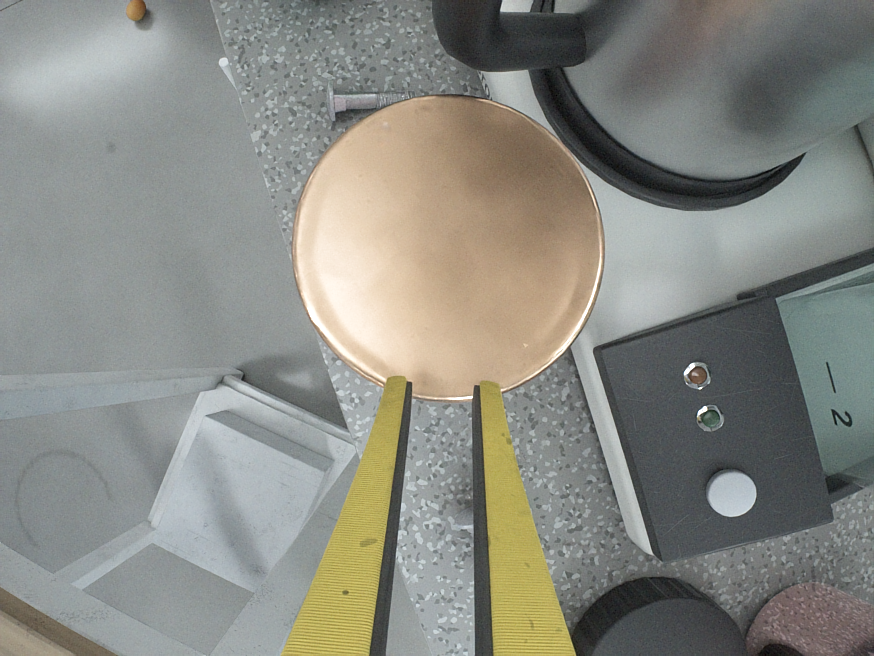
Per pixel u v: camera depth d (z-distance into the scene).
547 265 0.138
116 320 1.131
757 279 0.206
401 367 0.136
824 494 0.173
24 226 1.134
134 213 1.142
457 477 0.234
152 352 1.130
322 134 0.240
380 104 0.234
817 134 0.145
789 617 0.216
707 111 0.146
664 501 0.188
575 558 0.234
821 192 0.208
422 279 0.137
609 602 0.226
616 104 0.171
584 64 0.172
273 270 1.145
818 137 0.148
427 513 0.233
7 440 1.111
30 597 0.225
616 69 0.158
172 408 1.126
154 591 1.106
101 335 1.128
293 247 0.137
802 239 0.207
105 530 1.109
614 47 0.152
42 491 1.108
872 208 0.209
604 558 0.235
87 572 0.740
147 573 1.107
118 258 1.137
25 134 1.144
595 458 0.236
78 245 1.136
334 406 1.136
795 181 0.208
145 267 1.138
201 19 1.167
